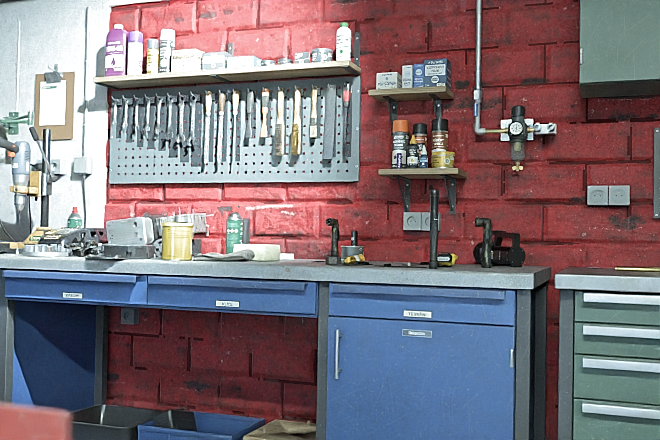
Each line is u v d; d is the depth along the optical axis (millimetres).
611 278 2078
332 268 2395
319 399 2433
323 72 3085
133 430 2982
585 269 2533
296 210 3192
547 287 2835
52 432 666
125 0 3516
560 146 2826
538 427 2758
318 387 2436
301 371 3165
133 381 3451
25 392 3036
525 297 2218
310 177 3146
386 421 2331
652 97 2721
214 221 3325
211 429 3124
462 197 2949
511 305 2212
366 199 3090
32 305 3068
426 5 3020
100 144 3542
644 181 2724
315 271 2413
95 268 2707
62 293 2771
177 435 2855
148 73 3322
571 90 2821
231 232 2948
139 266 2642
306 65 3015
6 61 3752
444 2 2996
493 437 2217
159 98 3413
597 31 2538
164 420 2961
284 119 3195
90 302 2748
